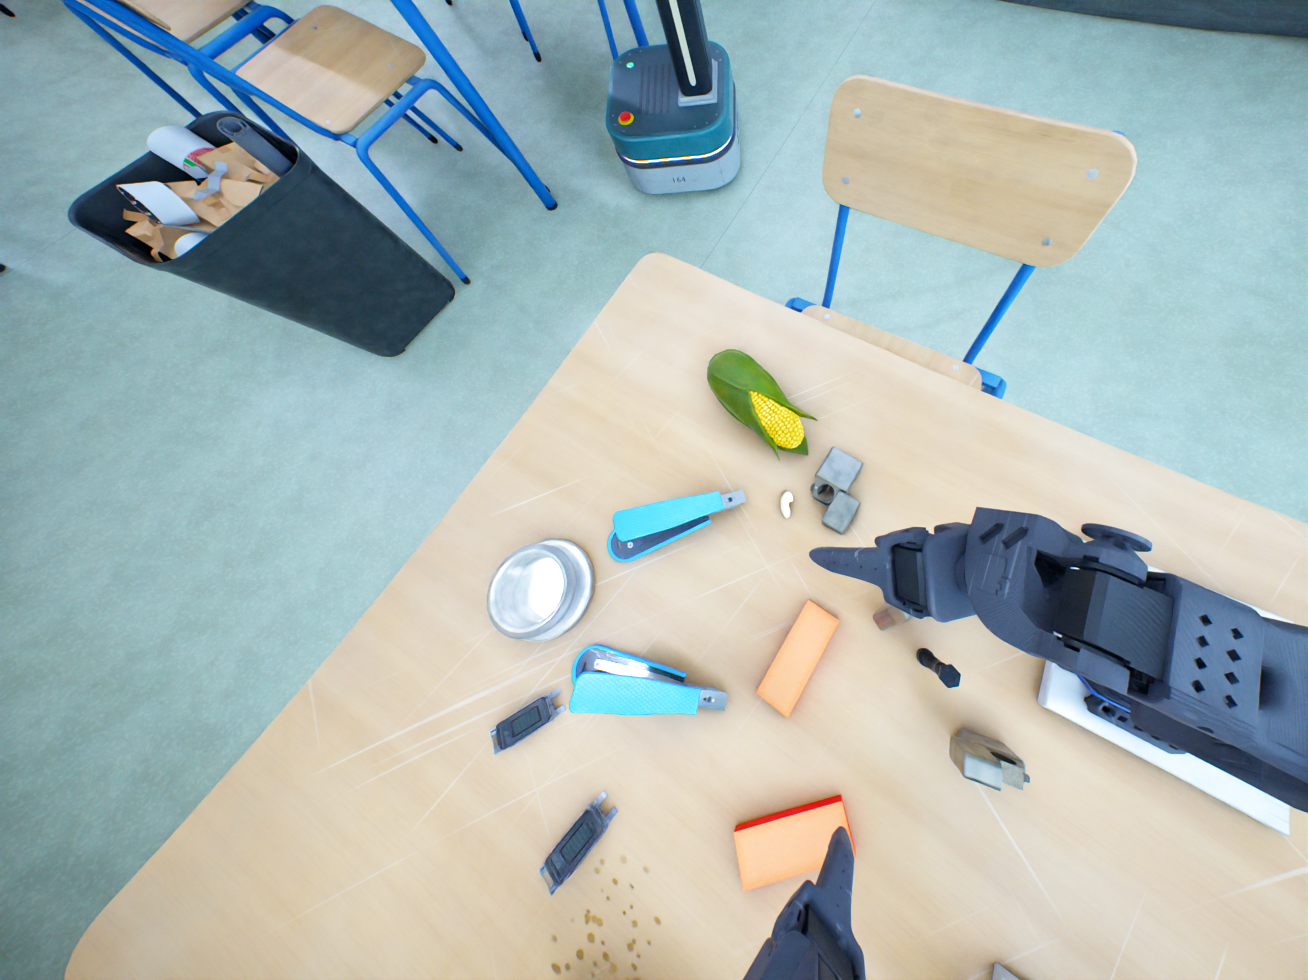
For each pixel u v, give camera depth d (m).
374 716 0.479
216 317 1.664
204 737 1.228
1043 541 0.229
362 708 0.483
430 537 0.533
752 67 1.824
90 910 1.147
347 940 0.427
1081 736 0.413
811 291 1.471
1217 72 1.565
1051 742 0.414
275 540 1.378
